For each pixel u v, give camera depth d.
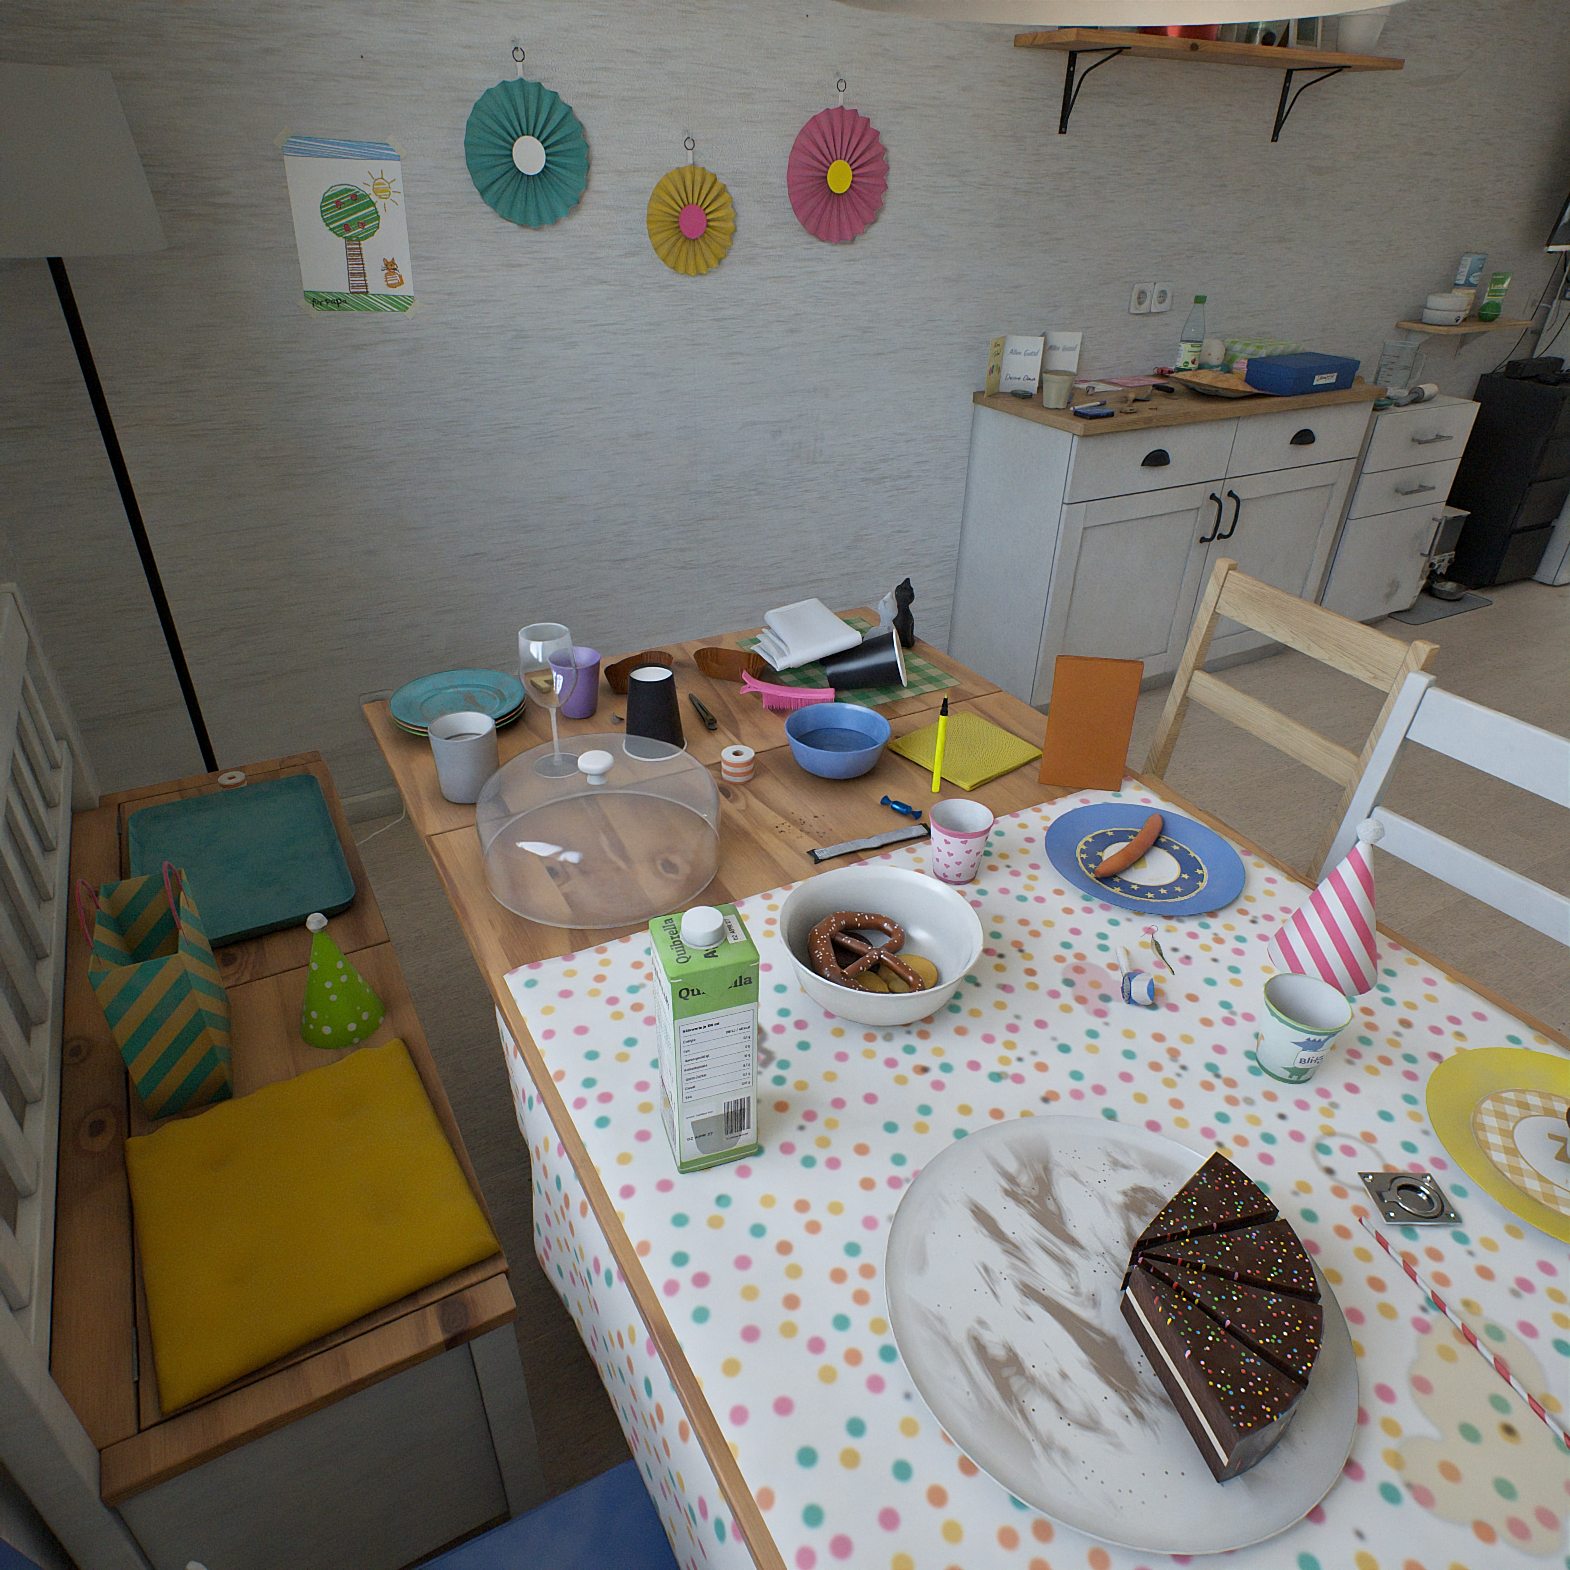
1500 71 3.373
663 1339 0.739
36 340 1.894
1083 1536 0.639
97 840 1.746
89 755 2.262
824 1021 1.012
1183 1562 0.628
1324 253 3.367
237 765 2.428
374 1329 1.044
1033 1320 0.744
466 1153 1.223
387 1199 1.134
